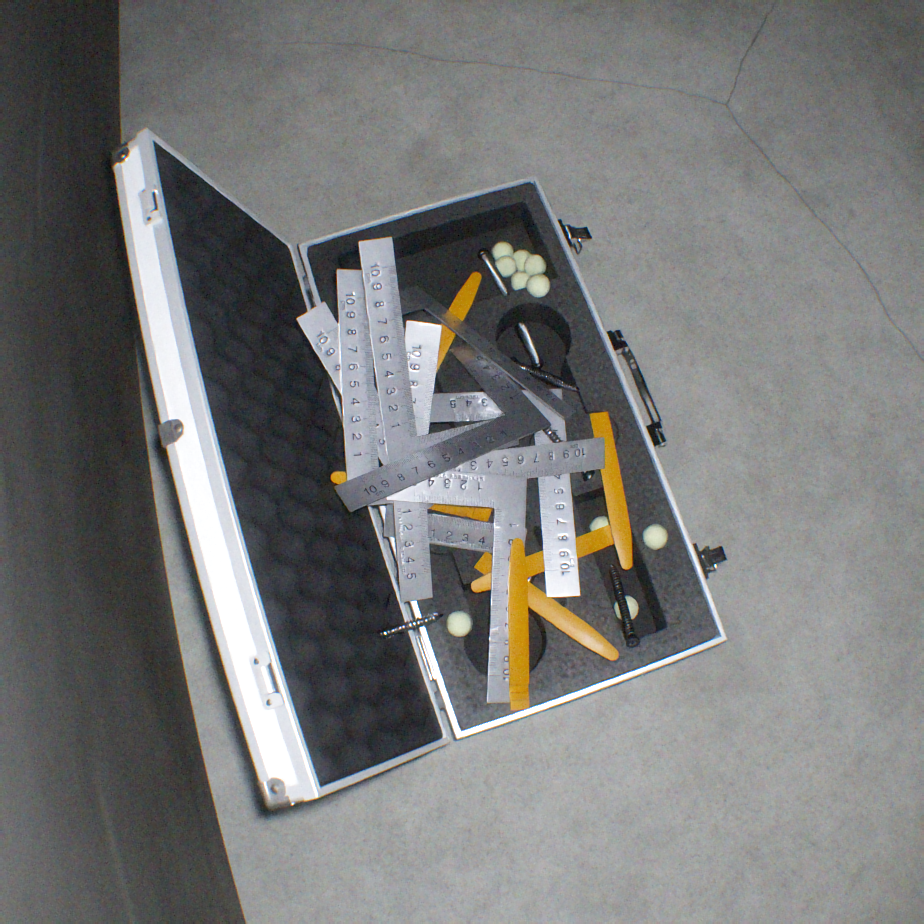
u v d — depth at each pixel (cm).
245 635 45.2
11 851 34.0
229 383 54.0
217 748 68.6
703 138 84.5
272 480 54.5
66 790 41.9
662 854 66.2
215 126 85.0
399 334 61.5
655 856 66.2
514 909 65.1
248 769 68.2
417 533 64.7
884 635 70.9
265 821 67.0
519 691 64.2
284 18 89.2
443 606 66.3
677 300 79.4
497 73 86.6
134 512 67.7
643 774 68.1
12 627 41.3
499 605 64.5
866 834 66.2
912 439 75.8
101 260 71.7
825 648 70.7
